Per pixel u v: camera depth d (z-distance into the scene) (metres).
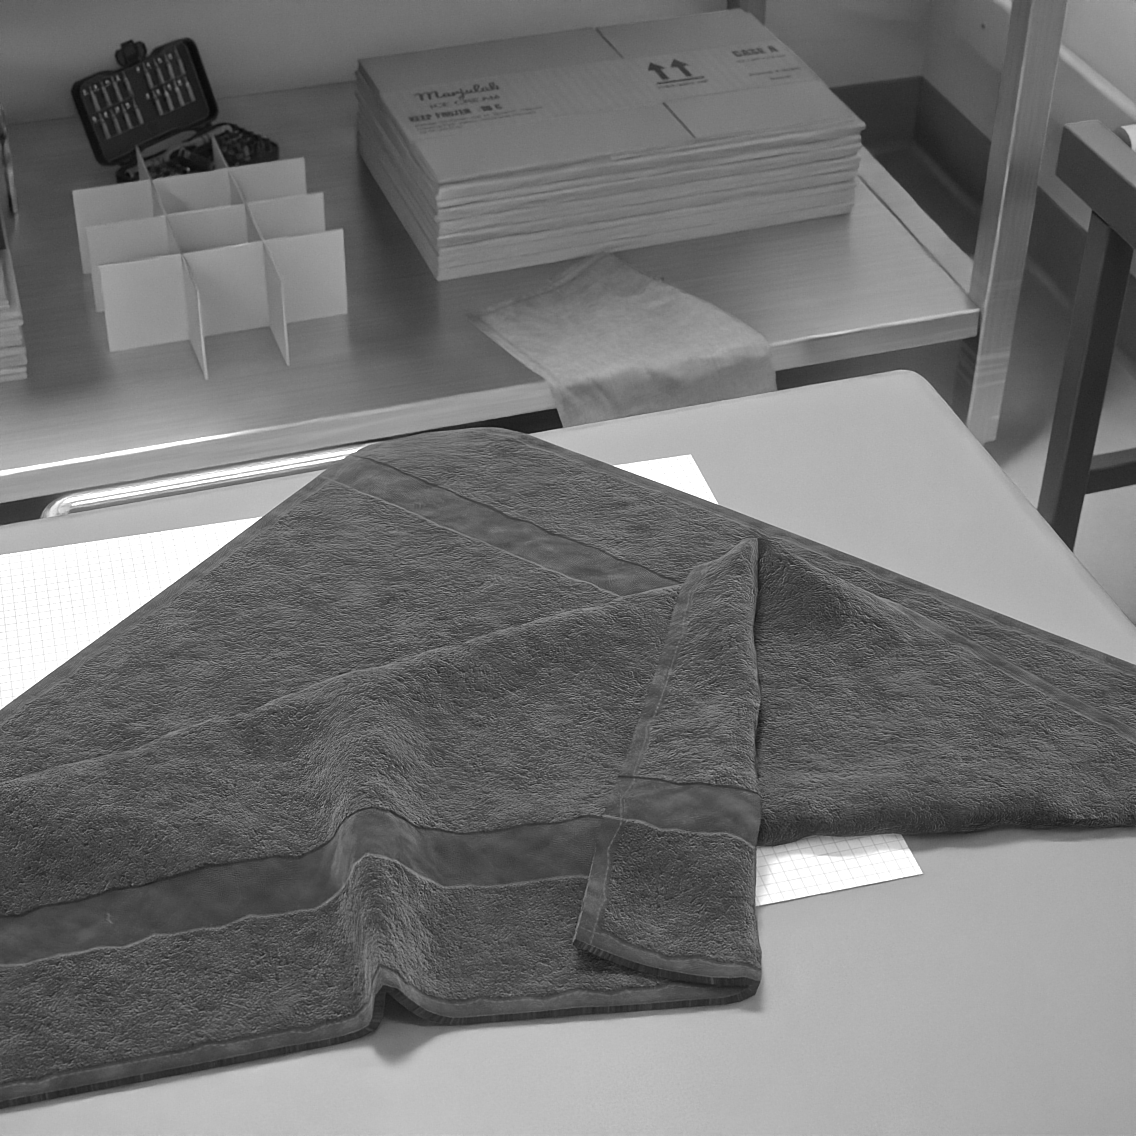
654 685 0.905
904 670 0.931
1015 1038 0.782
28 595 0.976
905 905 0.834
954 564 1.006
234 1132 0.744
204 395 2.142
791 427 1.094
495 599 0.972
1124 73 2.527
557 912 0.820
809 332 2.253
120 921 0.812
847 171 2.423
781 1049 0.777
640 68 2.476
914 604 0.975
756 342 2.230
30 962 0.797
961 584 0.994
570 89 2.429
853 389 1.123
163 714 0.907
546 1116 0.752
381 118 2.425
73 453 2.059
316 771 0.864
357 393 2.149
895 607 0.962
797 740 0.894
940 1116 0.754
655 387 2.211
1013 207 2.221
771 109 2.399
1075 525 2.077
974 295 2.309
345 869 0.816
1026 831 0.867
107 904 0.816
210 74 2.687
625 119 2.371
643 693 0.910
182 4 2.622
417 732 0.881
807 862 0.850
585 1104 0.756
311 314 2.256
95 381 2.159
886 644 0.941
